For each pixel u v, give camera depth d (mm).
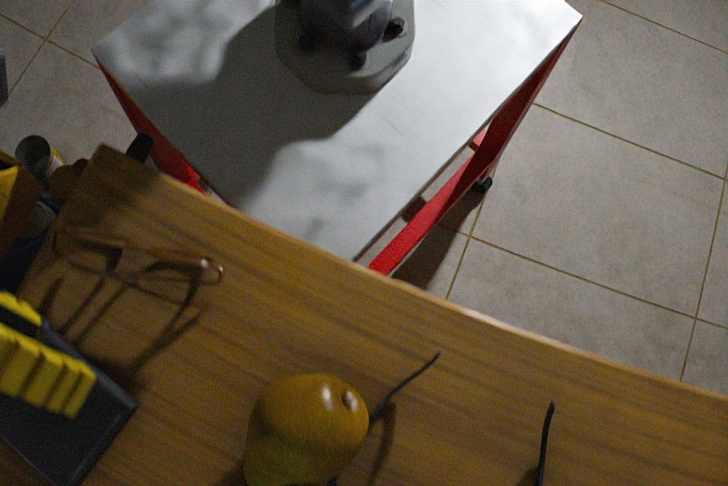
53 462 405
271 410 429
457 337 546
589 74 1704
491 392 529
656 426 538
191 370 485
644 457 523
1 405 414
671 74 1755
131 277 486
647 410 544
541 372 545
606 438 526
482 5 933
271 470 417
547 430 505
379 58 812
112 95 1414
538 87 1087
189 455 451
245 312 518
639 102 1695
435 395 519
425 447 496
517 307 1388
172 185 555
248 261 540
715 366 1401
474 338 549
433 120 837
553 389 539
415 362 529
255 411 435
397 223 1425
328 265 553
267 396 440
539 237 1475
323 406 433
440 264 1401
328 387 448
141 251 493
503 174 1530
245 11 854
